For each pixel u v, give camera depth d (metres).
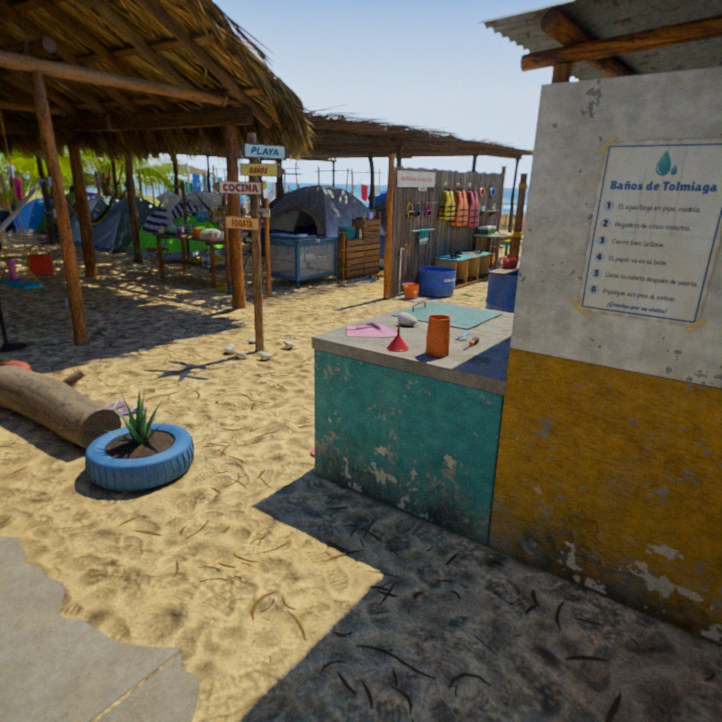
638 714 1.816
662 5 1.846
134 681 1.878
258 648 2.013
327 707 1.795
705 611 2.090
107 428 3.433
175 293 8.173
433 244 9.011
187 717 1.759
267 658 1.971
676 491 2.044
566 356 2.159
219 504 2.886
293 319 6.837
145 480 2.961
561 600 2.288
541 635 2.111
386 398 2.739
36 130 8.982
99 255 11.838
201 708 1.787
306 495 2.991
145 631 2.077
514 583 2.376
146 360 5.142
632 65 2.639
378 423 2.809
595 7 1.827
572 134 1.960
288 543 2.592
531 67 2.028
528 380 2.275
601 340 2.068
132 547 2.546
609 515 2.213
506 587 2.354
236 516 2.788
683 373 1.936
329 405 2.983
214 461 3.327
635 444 2.087
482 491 2.537
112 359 5.144
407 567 2.452
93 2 5.435
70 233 5.241
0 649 2.001
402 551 2.555
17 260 10.772
